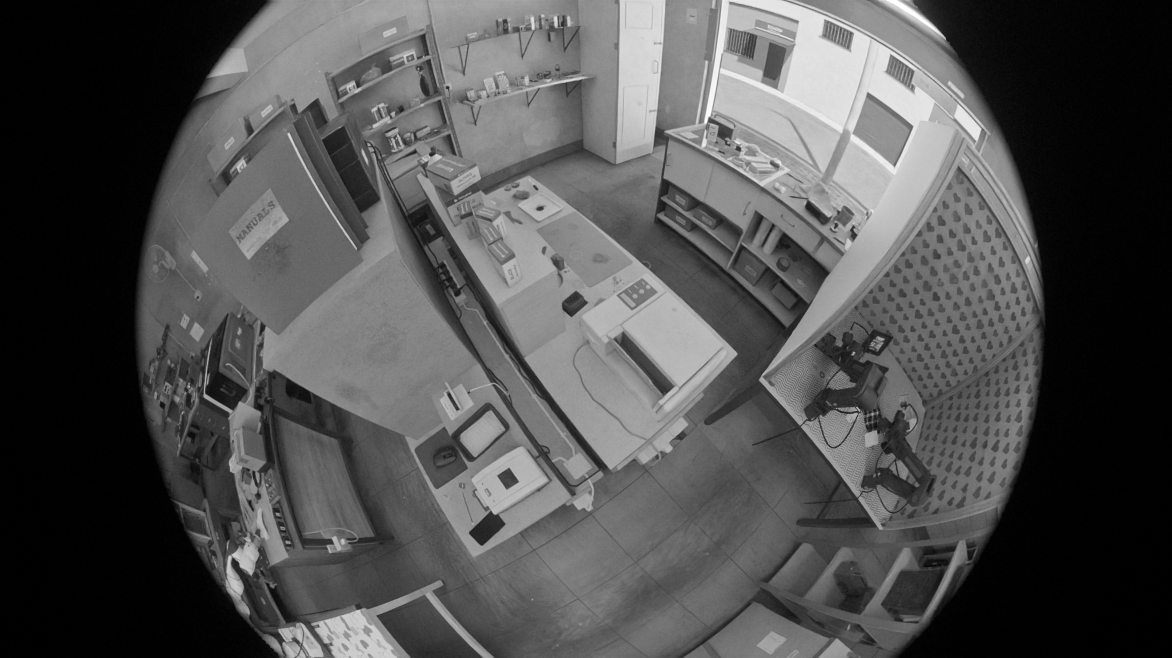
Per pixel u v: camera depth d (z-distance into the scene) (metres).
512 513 0.664
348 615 0.400
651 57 2.082
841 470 0.754
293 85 0.720
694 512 1.371
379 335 0.551
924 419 0.744
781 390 0.954
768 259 1.779
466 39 1.366
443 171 0.809
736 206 1.717
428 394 0.825
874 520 0.598
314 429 1.177
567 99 2.635
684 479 1.481
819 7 0.665
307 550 0.557
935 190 0.200
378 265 0.444
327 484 1.062
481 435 0.772
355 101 1.296
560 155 3.223
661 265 2.275
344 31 0.700
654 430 0.888
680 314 0.933
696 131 1.893
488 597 1.088
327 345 0.451
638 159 3.164
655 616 1.024
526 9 1.491
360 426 1.610
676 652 0.840
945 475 0.358
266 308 0.309
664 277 2.213
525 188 1.553
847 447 0.794
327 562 0.799
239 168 0.666
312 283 0.376
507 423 0.770
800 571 0.953
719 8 1.494
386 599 0.938
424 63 1.455
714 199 1.841
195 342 0.824
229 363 0.678
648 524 1.355
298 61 0.588
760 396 1.708
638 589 1.137
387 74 1.171
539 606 1.079
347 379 0.546
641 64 2.112
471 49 1.600
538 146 2.937
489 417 0.800
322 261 0.370
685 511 1.379
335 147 0.368
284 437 0.904
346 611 0.411
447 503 0.841
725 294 2.128
